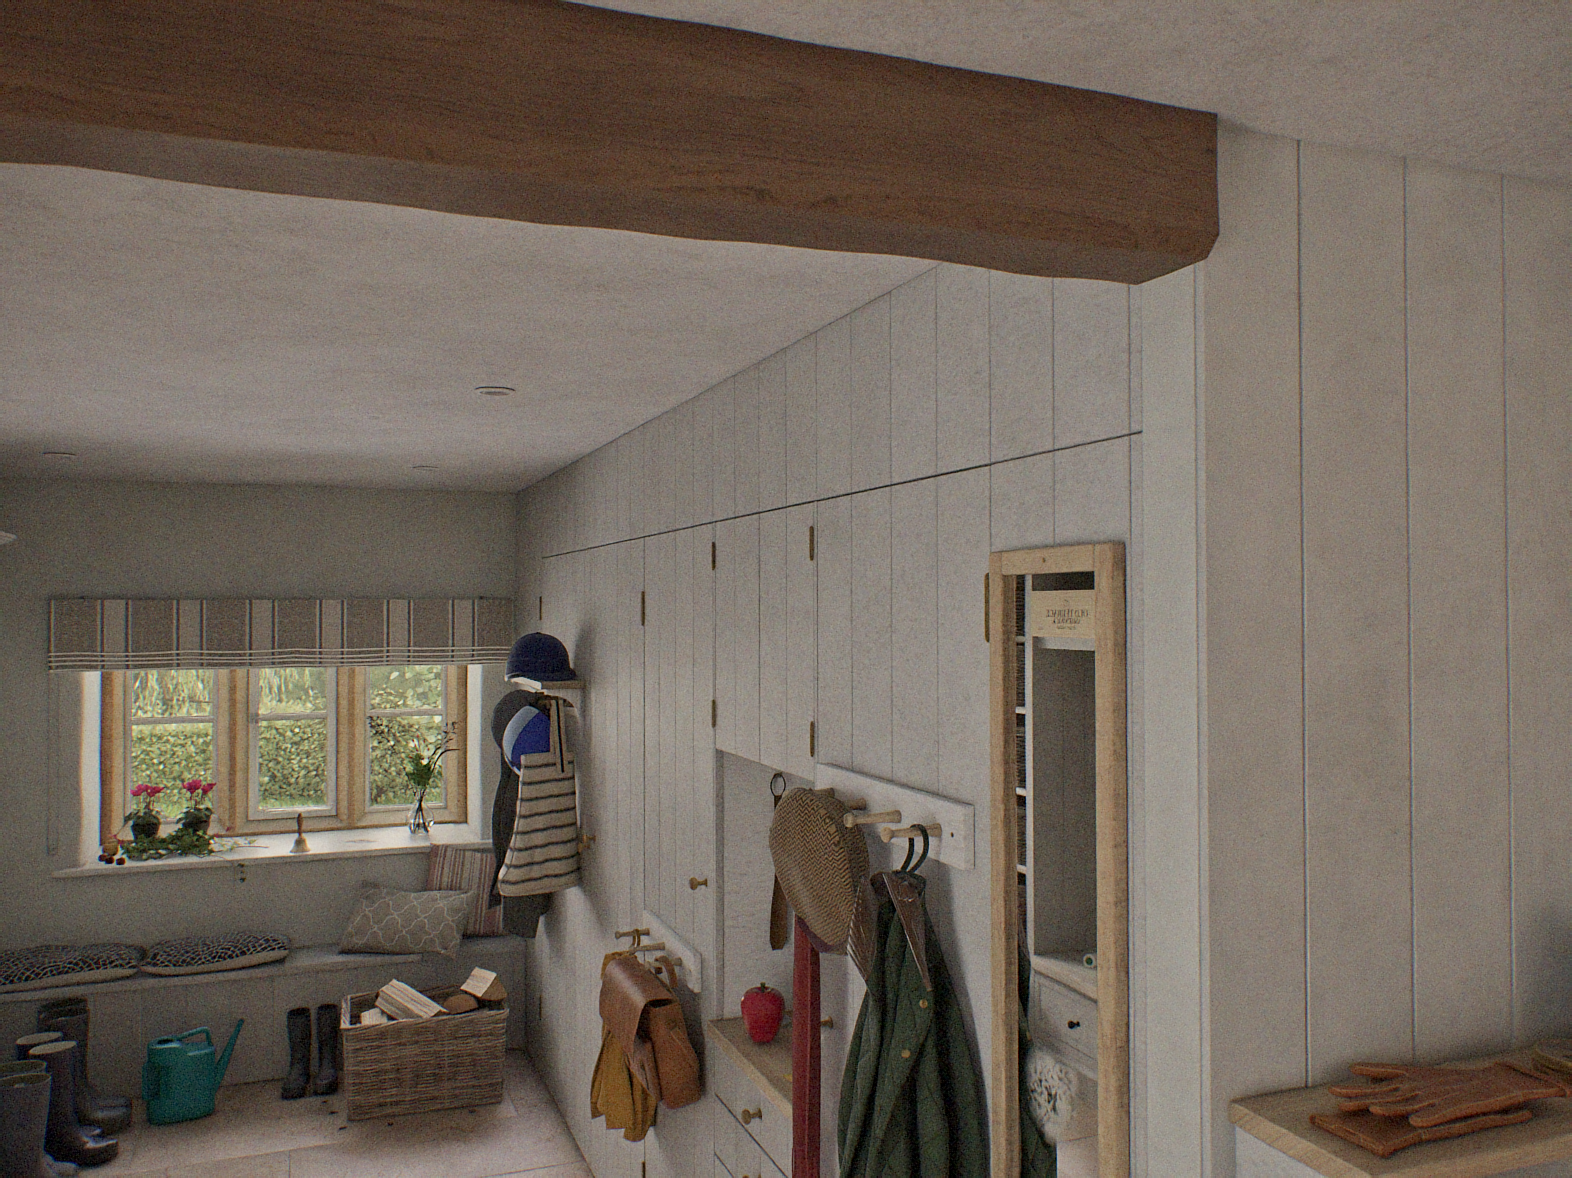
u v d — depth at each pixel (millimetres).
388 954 5040
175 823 5518
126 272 1898
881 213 1168
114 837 5159
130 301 2077
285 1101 4659
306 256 1814
